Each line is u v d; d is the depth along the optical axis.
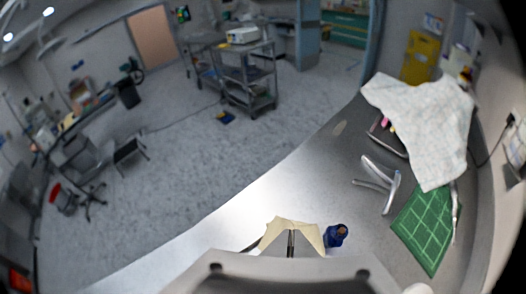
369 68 1.881
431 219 0.191
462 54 0.290
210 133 1.916
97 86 3.575
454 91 0.241
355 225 0.250
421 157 0.302
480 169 0.165
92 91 3.370
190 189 1.402
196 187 1.410
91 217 1.214
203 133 1.937
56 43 0.875
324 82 2.436
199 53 5.142
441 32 0.800
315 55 2.782
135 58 4.005
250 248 0.256
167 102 2.739
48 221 1.087
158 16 3.699
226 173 1.479
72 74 2.813
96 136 2.456
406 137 0.340
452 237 0.133
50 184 1.660
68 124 1.240
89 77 3.266
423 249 0.159
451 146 0.263
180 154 1.740
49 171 1.902
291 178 0.354
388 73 1.884
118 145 2.078
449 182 0.211
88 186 1.550
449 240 0.134
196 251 0.264
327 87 2.312
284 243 0.100
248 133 1.818
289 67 3.022
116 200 1.373
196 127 2.045
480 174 0.159
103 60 3.348
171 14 3.936
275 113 2.007
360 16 3.072
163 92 3.135
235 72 1.871
